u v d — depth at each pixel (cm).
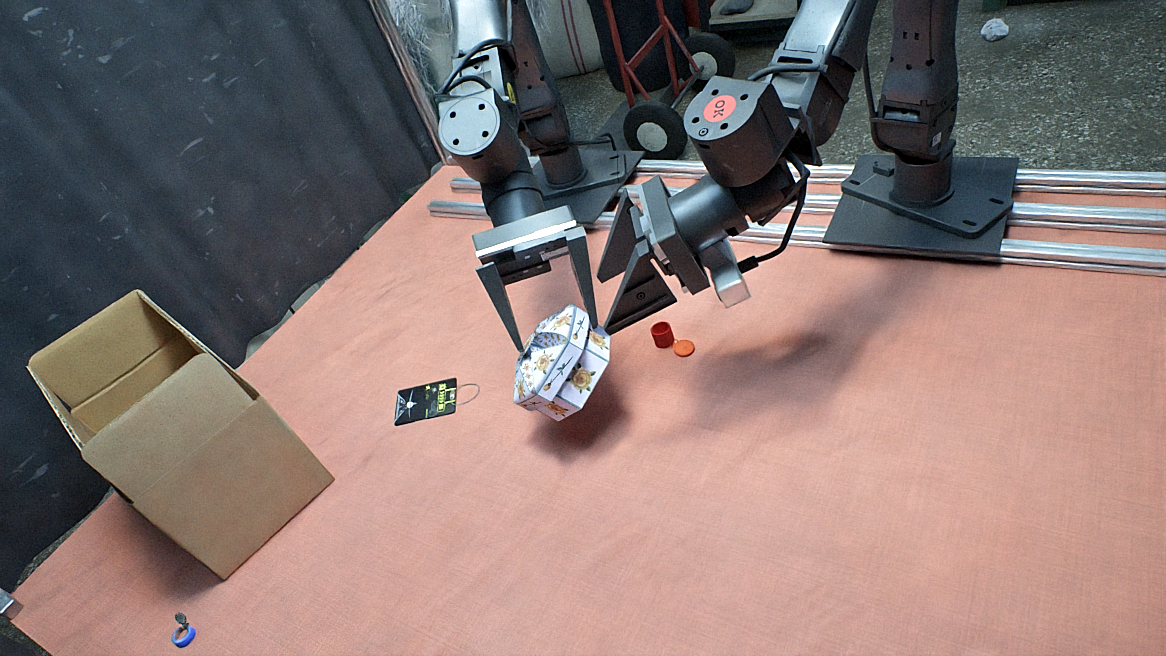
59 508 89.2
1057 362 68.4
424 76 191.6
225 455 73.0
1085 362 67.6
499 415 84.1
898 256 84.6
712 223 61.9
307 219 112.9
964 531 59.4
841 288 83.4
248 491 76.1
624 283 62.9
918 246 81.1
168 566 81.5
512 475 77.1
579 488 73.4
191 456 70.4
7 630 193.4
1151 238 76.0
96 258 89.6
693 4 347.7
